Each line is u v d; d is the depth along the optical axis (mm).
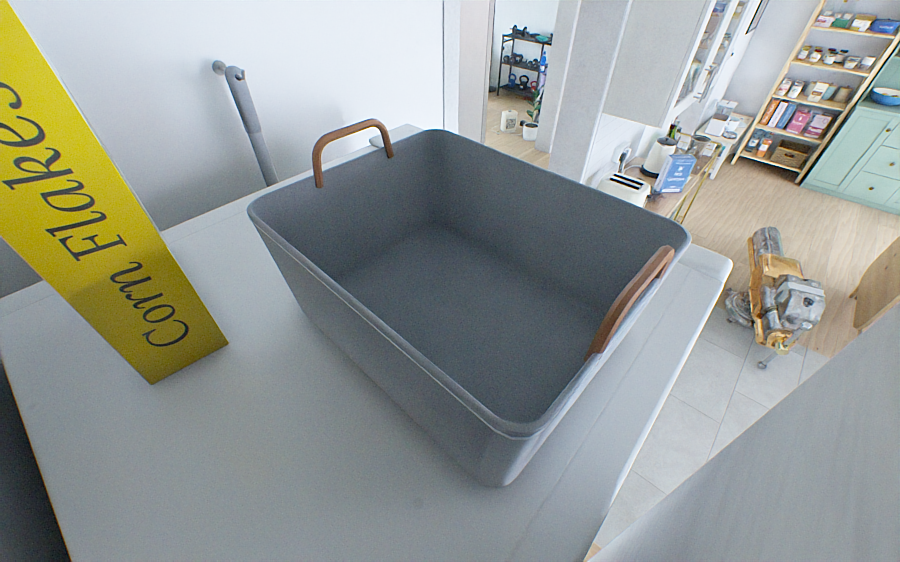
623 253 357
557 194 378
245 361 365
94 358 366
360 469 296
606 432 319
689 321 407
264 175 699
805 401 144
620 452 307
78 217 248
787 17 3951
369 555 256
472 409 199
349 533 265
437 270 455
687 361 2570
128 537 262
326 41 724
